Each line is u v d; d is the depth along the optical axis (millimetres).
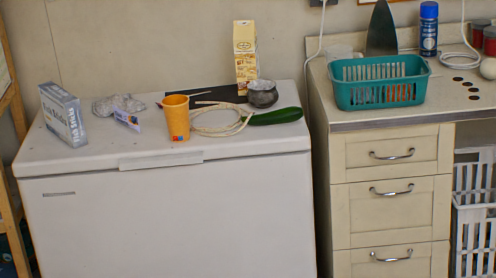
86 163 2326
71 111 2329
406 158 2391
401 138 2357
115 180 2362
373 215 2483
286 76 2860
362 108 2328
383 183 2420
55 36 2748
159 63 2814
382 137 2344
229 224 2455
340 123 2281
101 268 2512
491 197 3148
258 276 2556
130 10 2717
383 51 2610
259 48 2804
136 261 2505
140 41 2771
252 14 2743
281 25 2767
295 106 2400
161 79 2843
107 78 2832
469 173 2898
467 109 2282
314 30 2782
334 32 2789
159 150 2324
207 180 2377
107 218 2424
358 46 2782
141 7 2713
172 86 2858
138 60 2804
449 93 2397
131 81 2841
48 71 2808
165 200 2403
